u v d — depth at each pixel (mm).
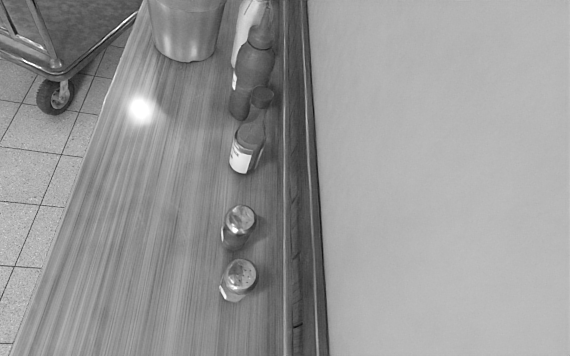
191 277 445
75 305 396
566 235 128
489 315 157
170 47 610
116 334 392
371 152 297
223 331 421
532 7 156
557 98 139
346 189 340
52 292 397
